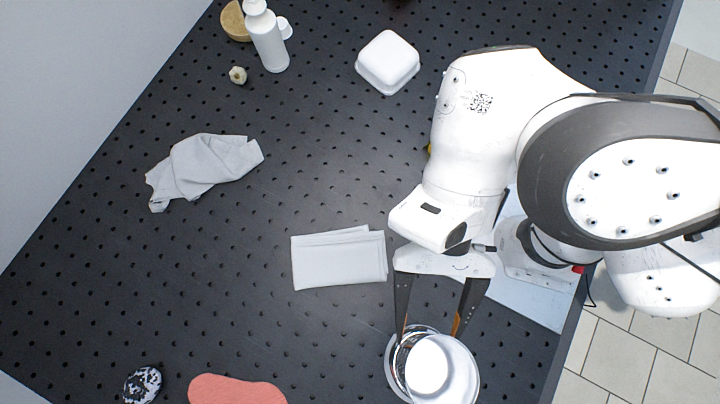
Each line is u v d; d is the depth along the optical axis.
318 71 0.896
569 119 0.189
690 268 0.373
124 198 0.801
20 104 0.632
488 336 0.736
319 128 0.854
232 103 0.868
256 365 0.722
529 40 0.931
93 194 0.804
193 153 0.808
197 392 0.697
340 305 0.747
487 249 0.363
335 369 0.714
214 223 0.789
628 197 0.170
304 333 0.731
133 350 0.718
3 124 0.622
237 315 0.739
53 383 0.700
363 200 0.809
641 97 0.195
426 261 0.357
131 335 0.725
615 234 0.184
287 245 0.779
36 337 0.721
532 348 0.731
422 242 0.280
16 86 0.613
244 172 0.807
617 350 1.476
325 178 0.821
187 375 0.707
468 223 0.292
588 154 0.174
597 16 0.955
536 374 0.718
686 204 0.168
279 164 0.828
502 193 0.301
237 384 0.702
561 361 0.728
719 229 0.362
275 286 0.755
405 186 0.819
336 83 0.888
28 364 0.708
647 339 1.490
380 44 0.847
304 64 0.901
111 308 0.738
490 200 0.295
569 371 1.452
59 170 0.764
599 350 1.475
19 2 0.562
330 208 0.802
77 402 0.691
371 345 0.727
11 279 0.750
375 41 0.850
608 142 0.170
